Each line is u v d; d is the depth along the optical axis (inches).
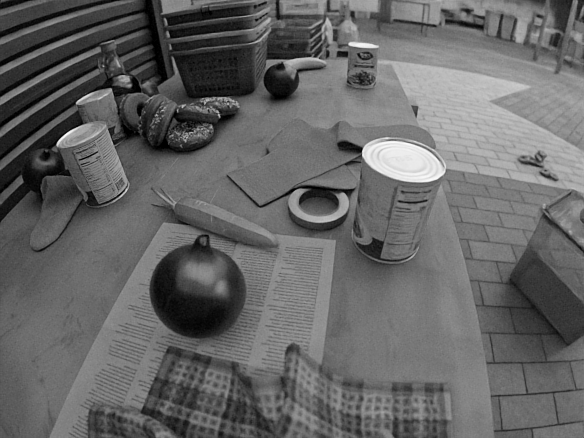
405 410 7.53
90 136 13.28
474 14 376.60
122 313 10.36
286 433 5.87
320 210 14.20
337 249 12.40
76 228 14.04
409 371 8.51
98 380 8.36
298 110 22.98
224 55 23.33
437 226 13.10
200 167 17.46
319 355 9.15
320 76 29.86
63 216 14.31
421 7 285.08
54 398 7.67
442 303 10.20
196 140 18.57
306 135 19.06
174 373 8.63
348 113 22.34
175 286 7.89
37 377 8.13
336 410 7.52
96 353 9.09
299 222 13.39
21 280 11.44
